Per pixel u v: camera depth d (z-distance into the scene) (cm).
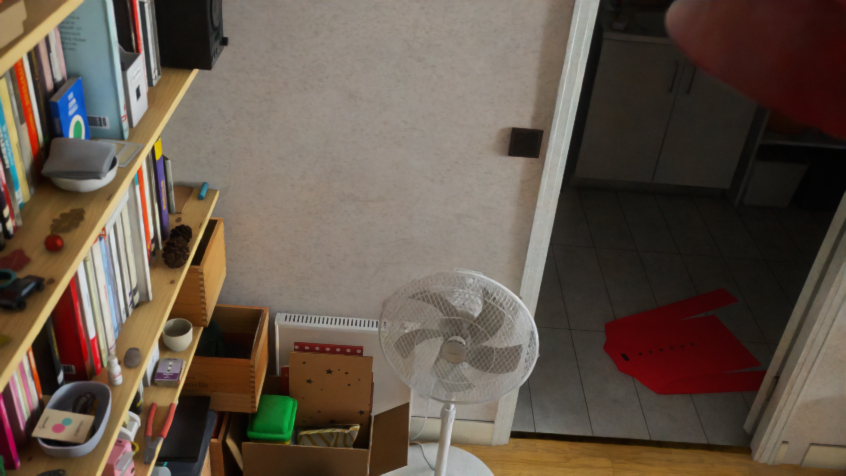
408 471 256.3
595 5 190.5
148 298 177.1
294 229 225.6
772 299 354.4
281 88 202.4
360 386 241.1
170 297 179.3
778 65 50.2
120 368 155.5
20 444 141.9
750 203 419.7
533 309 241.0
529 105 204.4
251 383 220.5
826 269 245.3
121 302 168.2
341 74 200.2
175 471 204.9
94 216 132.1
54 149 136.4
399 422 244.5
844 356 249.9
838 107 47.6
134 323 171.3
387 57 197.7
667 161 404.1
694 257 376.6
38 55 134.0
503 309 199.2
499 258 230.6
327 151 212.0
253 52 197.3
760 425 275.1
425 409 264.1
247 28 194.0
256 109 205.6
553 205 220.9
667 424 287.0
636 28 375.4
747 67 51.7
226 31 194.4
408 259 231.0
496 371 208.6
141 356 163.4
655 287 354.4
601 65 376.6
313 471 229.5
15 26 100.6
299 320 237.4
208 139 210.4
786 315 345.7
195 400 217.8
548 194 218.1
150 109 165.1
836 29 48.3
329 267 232.8
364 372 237.9
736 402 299.2
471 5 190.5
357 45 196.1
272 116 206.6
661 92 383.8
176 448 204.0
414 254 230.0
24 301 112.0
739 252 383.3
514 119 206.6
